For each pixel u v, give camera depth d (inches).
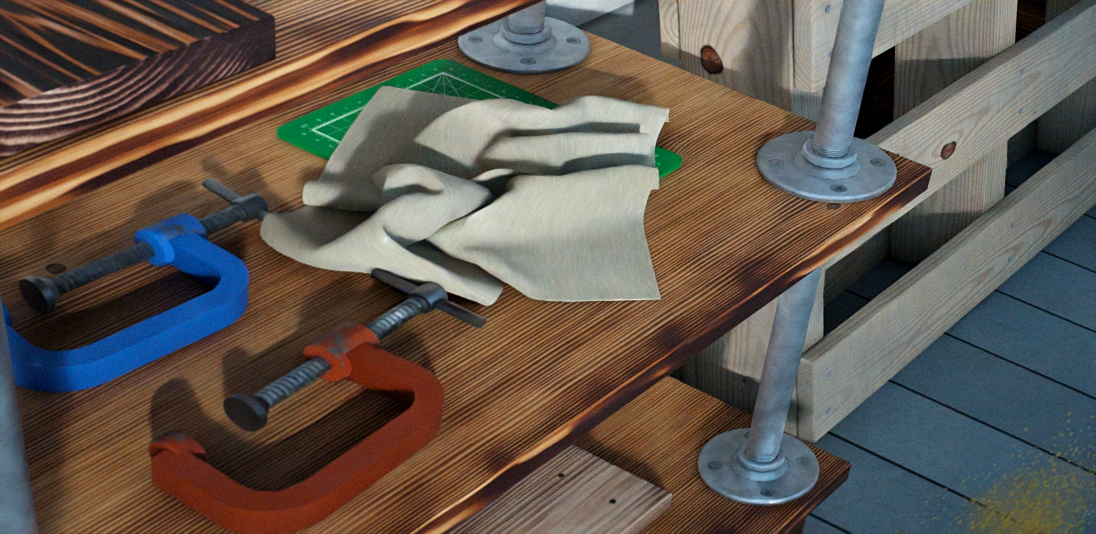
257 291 32.79
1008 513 50.55
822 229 37.21
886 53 66.75
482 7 22.33
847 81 37.47
